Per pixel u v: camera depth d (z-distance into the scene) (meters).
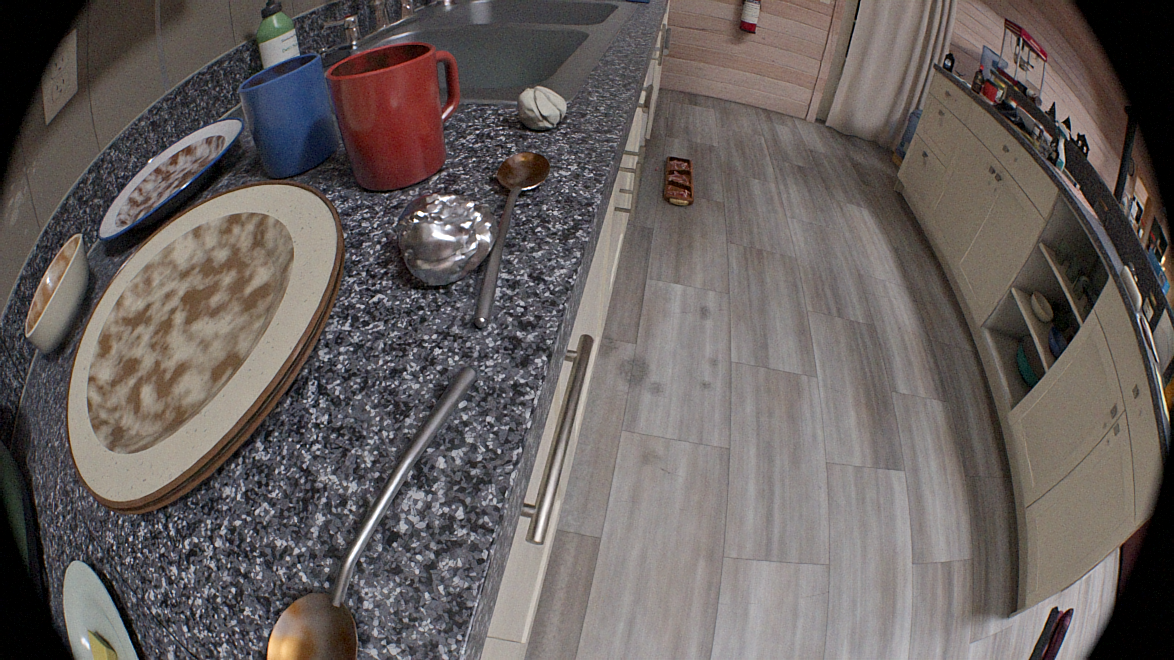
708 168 2.129
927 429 1.200
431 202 0.224
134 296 0.212
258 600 0.130
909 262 1.769
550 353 0.217
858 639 0.807
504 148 0.349
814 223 1.886
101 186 0.275
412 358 0.212
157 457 0.136
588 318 0.856
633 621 0.884
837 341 1.430
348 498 0.165
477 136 0.364
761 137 2.458
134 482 0.124
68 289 0.179
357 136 0.266
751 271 1.636
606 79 0.473
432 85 0.270
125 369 0.180
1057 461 0.750
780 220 1.875
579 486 1.097
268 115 0.275
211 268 0.237
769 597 0.909
